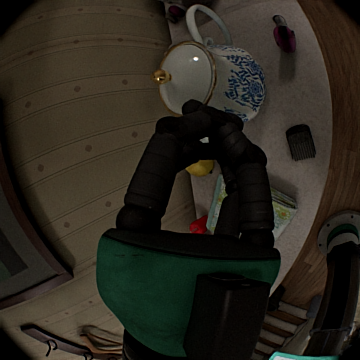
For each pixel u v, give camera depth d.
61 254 0.211
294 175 0.207
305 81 0.127
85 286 0.251
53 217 0.200
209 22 0.171
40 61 0.103
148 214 0.050
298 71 0.127
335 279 0.387
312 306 0.671
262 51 0.150
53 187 0.196
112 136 0.267
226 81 0.123
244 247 0.052
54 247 0.199
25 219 0.139
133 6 0.168
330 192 0.622
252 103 0.156
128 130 0.289
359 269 0.261
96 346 0.239
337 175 0.555
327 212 0.664
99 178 0.265
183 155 0.110
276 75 0.158
